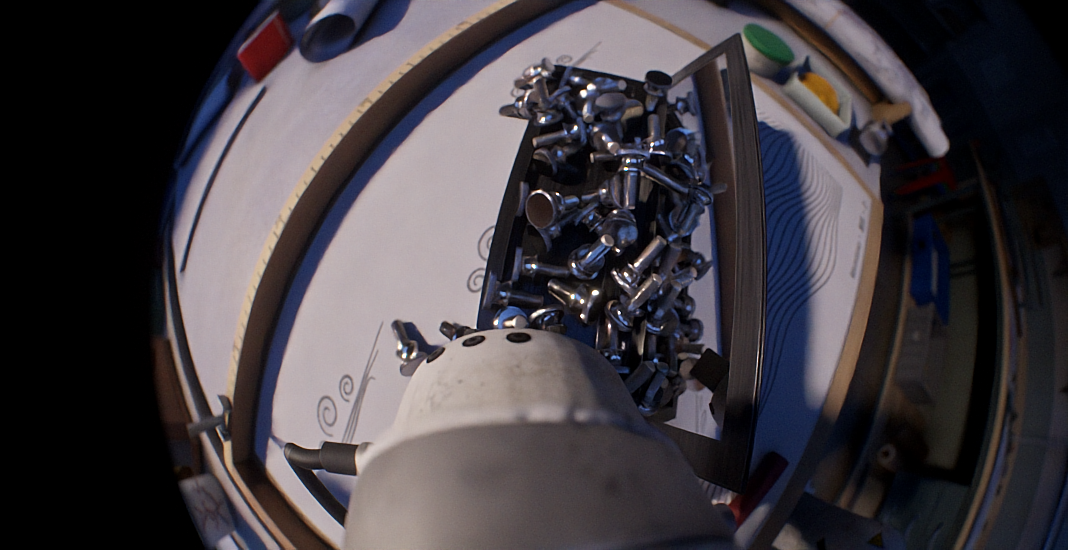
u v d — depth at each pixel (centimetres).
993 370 92.5
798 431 19.9
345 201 12.4
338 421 11.3
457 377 6.0
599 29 18.9
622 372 14.1
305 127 11.2
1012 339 56.0
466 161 15.2
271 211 10.3
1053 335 47.7
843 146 28.0
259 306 7.9
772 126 22.6
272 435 8.5
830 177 24.1
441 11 15.7
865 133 26.7
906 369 108.9
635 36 19.8
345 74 12.5
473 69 15.6
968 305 128.7
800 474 19.8
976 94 93.5
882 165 163.3
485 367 6.3
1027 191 72.1
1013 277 60.4
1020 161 75.0
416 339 13.7
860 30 21.4
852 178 25.5
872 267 24.7
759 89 23.0
